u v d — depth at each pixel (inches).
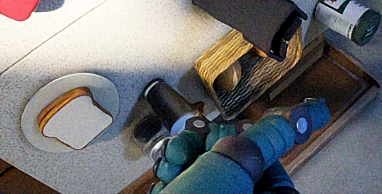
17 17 15.46
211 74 25.64
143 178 53.86
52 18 18.03
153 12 22.13
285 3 18.32
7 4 14.75
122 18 20.93
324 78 54.66
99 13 19.69
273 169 5.24
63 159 25.50
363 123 52.17
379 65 57.74
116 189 32.74
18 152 22.27
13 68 18.35
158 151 26.37
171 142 5.80
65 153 25.24
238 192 4.12
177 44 25.40
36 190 42.15
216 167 4.29
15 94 19.44
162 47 24.64
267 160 4.78
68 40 19.52
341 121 49.86
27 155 22.95
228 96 32.20
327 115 5.82
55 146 23.49
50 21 18.06
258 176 4.58
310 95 53.54
